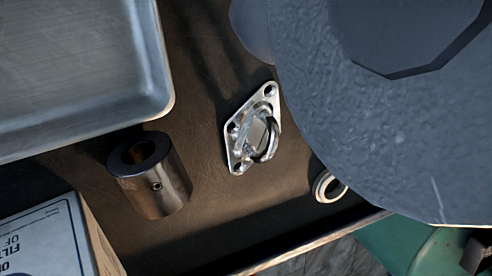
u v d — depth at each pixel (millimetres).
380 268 2461
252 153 278
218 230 325
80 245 206
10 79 193
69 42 197
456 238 1049
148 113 213
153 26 191
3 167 218
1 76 190
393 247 1127
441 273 1085
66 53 199
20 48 188
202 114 261
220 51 244
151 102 220
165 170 222
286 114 296
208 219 313
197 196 295
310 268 2069
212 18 231
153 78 221
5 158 188
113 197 261
